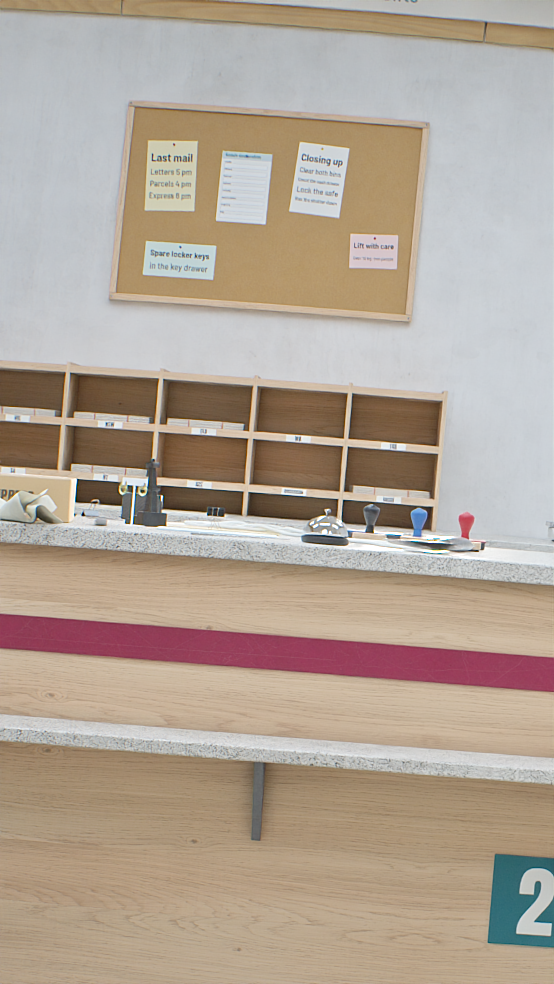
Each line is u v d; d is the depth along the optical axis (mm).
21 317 6435
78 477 6249
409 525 6575
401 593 3887
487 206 6527
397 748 3875
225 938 3917
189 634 3857
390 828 3924
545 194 6539
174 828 3891
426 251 6524
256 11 6393
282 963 3930
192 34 6399
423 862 3935
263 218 6459
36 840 3871
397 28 6436
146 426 6253
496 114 6503
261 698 3883
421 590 3890
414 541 3915
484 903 3952
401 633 3894
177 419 6292
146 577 3845
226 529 4231
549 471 6618
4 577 3823
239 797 3896
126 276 6440
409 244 6505
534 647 3917
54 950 3892
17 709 3846
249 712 3883
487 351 6568
